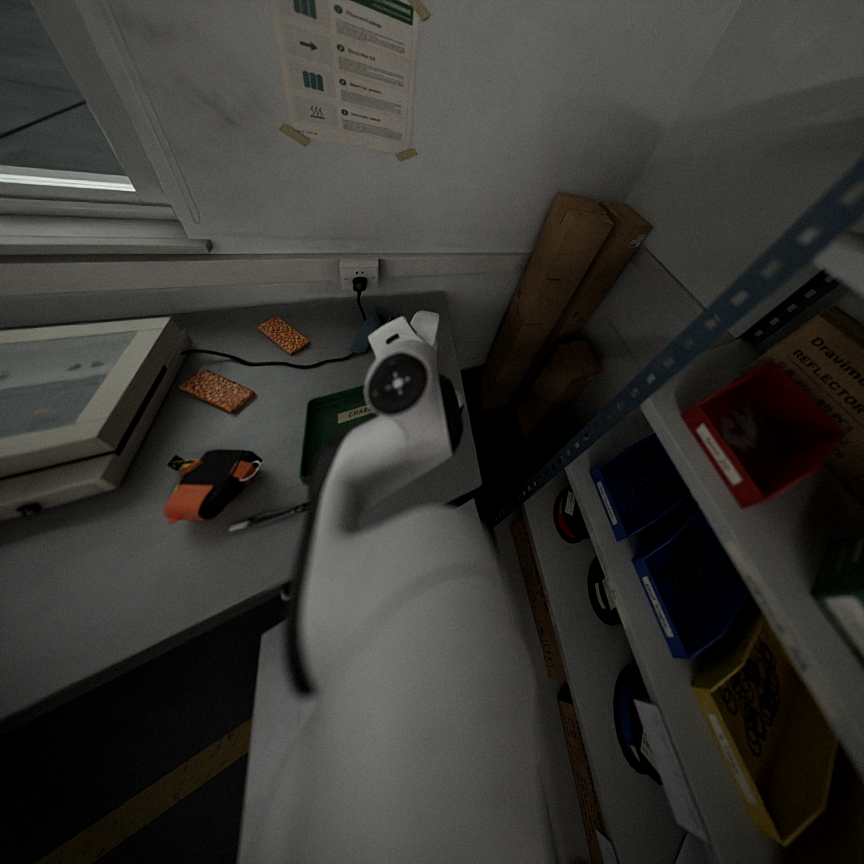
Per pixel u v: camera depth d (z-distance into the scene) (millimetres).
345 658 145
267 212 600
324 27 458
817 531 378
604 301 1196
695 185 855
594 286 1011
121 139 493
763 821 363
